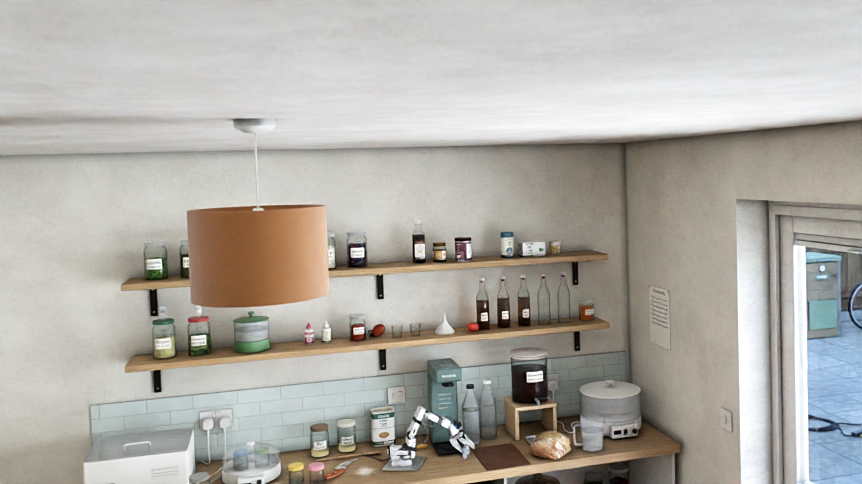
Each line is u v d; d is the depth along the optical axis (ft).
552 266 13.833
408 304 13.125
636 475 13.839
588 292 14.041
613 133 10.034
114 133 6.993
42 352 11.596
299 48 2.615
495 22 2.255
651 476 13.280
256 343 11.863
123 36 2.306
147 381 12.014
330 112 5.338
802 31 2.566
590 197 14.002
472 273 13.424
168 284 11.375
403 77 3.494
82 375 11.756
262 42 2.478
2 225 11.405
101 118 5.285
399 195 13.033
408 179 13.068
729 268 11.050
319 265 5.700
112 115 5.069
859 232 9.403
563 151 13.833
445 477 11.357
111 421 11.862
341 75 3.360
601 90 4.349
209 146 10.452
